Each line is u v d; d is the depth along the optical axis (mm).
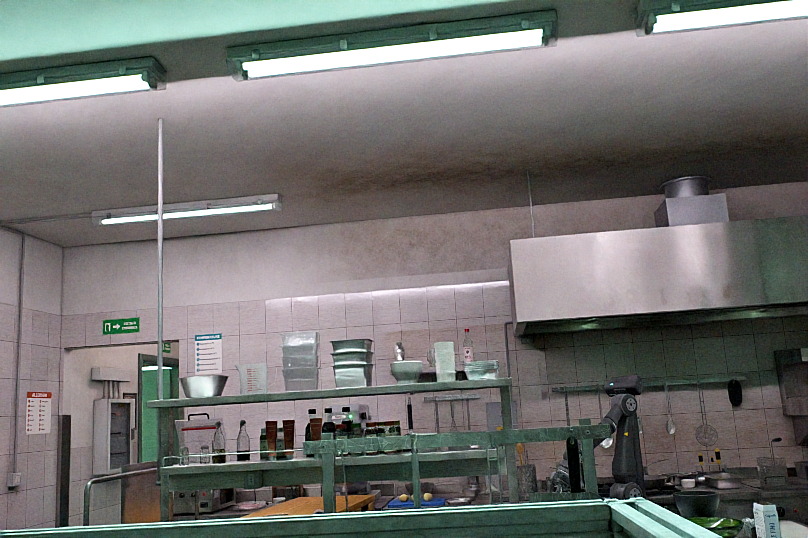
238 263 5699
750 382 5102
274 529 544
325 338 5514
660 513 473
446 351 3127
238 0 2595
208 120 3605
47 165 4079
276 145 3987
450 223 5554
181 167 4238
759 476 4459
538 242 4492
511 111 3718
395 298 5504
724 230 4373
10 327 5176
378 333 5472
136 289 5761
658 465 5078
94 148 3874
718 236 4371
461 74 3273
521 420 5239
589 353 5265
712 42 3116
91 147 3858
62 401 5671
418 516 538
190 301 5691
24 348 5311
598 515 529
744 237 4352
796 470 4860
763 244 4332
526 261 4480
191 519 4745
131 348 6879
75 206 4850
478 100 3561
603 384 5192
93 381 6185
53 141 3749
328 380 5455
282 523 544
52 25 2682
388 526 538
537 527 537
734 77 3476
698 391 5077
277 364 5522
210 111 3502
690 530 408
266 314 5600
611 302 4377
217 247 5743
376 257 5576
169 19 2689
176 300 5706
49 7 2568
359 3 2660
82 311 5782
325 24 2788
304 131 3816
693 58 3254
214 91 3294
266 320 5592
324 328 5528
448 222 5558
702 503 2978
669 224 4933
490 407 5208
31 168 4110
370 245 5598
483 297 5427
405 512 557
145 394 7964
